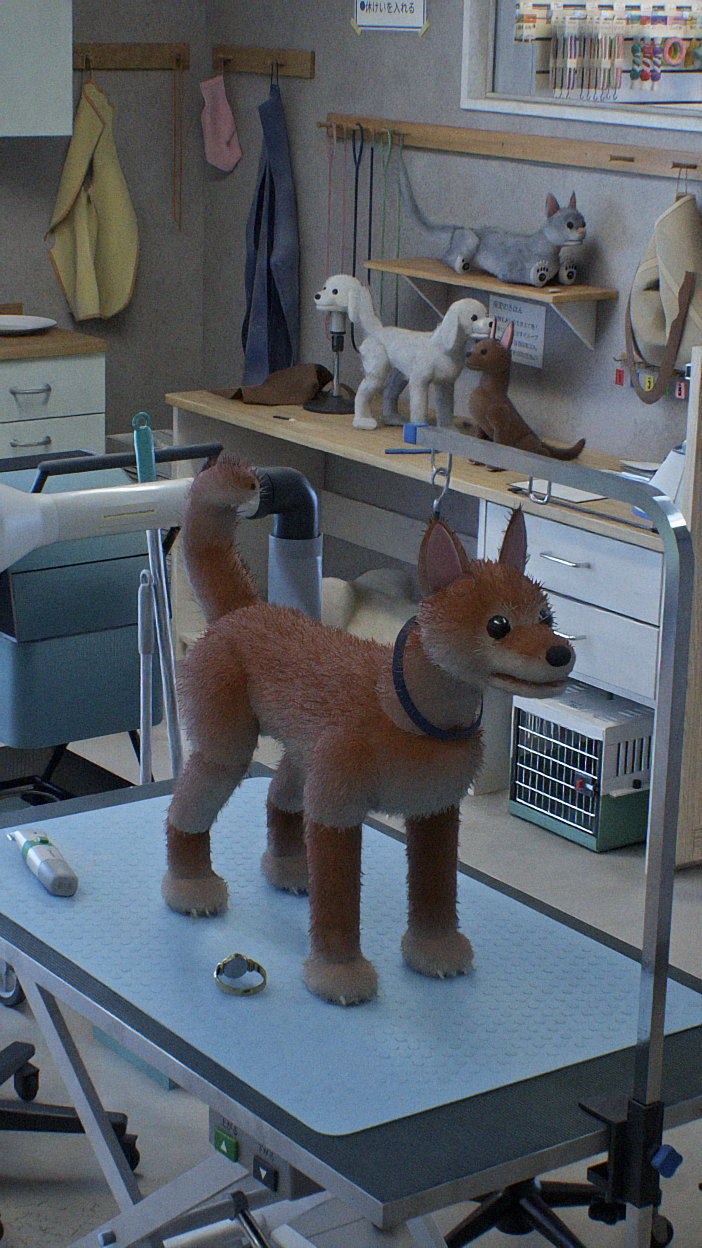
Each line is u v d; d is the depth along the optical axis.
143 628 3.864
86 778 4.641
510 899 2.888
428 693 2.458
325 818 2.544
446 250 5.991
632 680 4.919
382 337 5.733
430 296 5.981
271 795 2.889
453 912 2.671
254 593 2.808
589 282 5.575
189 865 2.814
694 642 4.710
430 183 6.007
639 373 5.479
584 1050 2.489
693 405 4.578
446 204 5.966
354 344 6.273
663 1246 3.503
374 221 6.217
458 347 5.598
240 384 6.837
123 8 6.570
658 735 2.222
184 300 6.901
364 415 5.792
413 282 5.939
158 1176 3.682
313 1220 3.565
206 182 6.838
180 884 2.811
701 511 4.638
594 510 4.998
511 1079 2.419
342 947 2.583
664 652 2.200
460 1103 2.370
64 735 4.237
